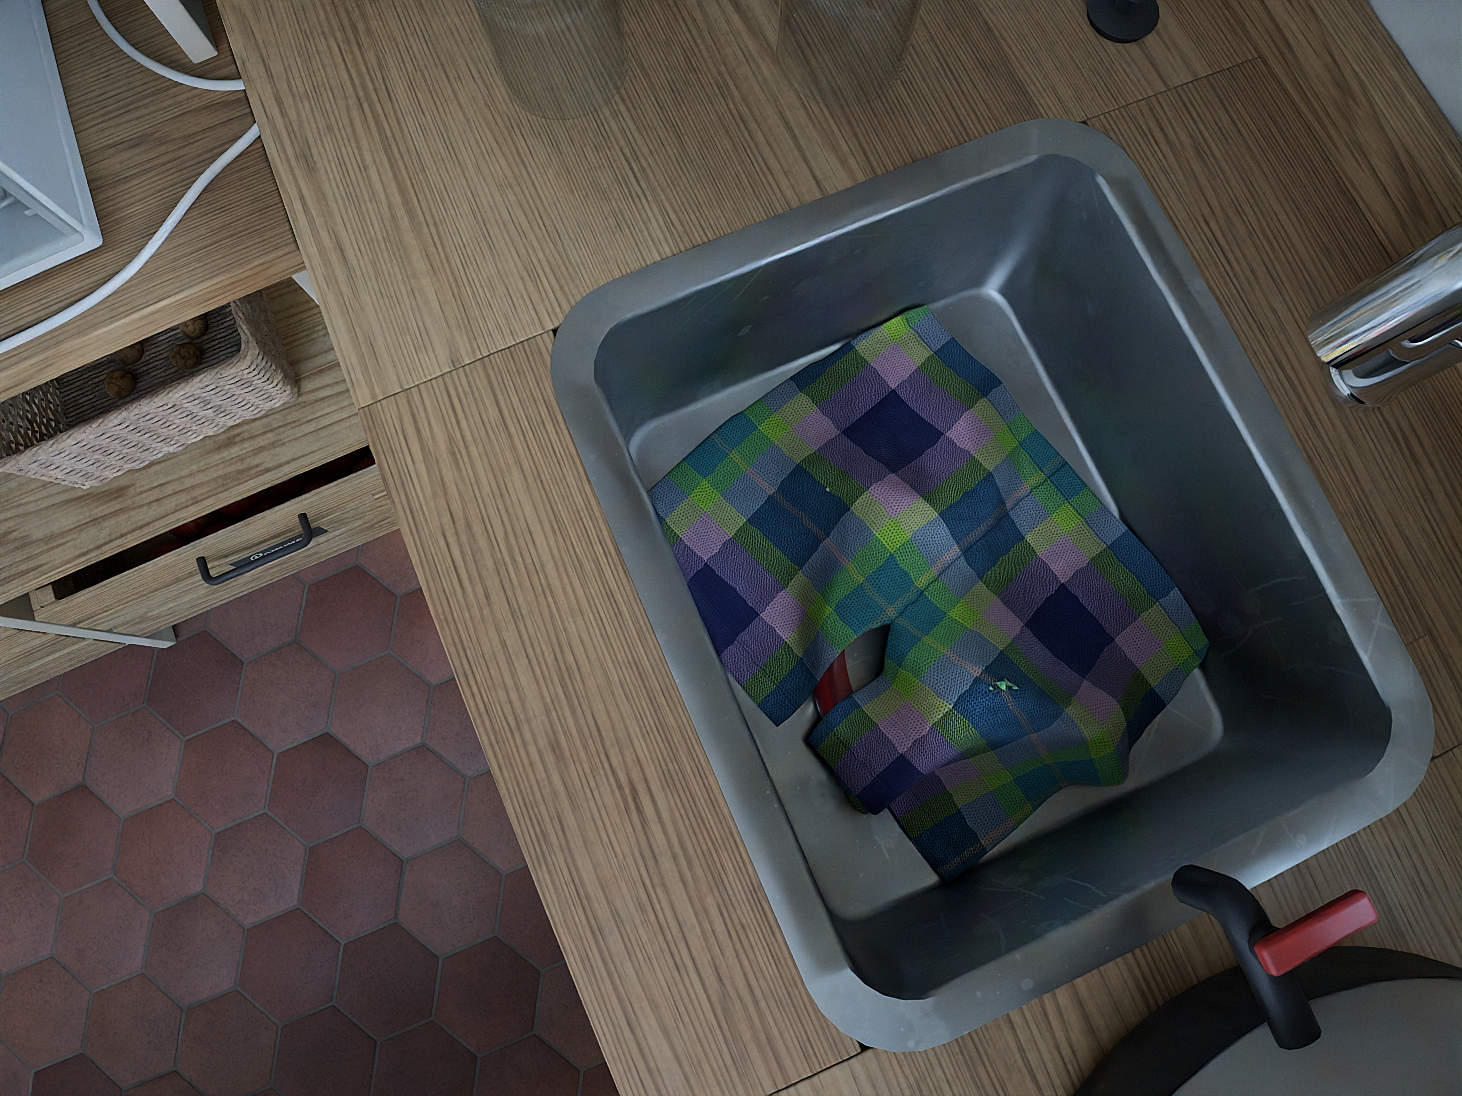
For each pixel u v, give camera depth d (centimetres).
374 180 53.4
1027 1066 44.1
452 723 135.6
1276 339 51.5
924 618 62.0
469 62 55.0
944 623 61.9
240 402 95.6
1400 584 48.7
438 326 51.6
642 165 53.5
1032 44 55.2
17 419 100.6
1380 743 47.6
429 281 52.1
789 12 55.6
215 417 96.0
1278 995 35.5
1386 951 43.1
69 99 63.7
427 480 49.9
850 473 65.3
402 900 130.7
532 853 46.1
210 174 61.7
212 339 101.8
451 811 133.1
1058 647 63.6
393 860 131.8
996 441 66.7
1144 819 56.3
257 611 138.7
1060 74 54.8
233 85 62.9
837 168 53.5
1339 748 50.7
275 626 138.3
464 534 49.3
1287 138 54.1
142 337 62.8
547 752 47.1
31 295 60.7
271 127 54.1
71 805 133.0
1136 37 54.6
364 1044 126.8
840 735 61.7
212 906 130.4
